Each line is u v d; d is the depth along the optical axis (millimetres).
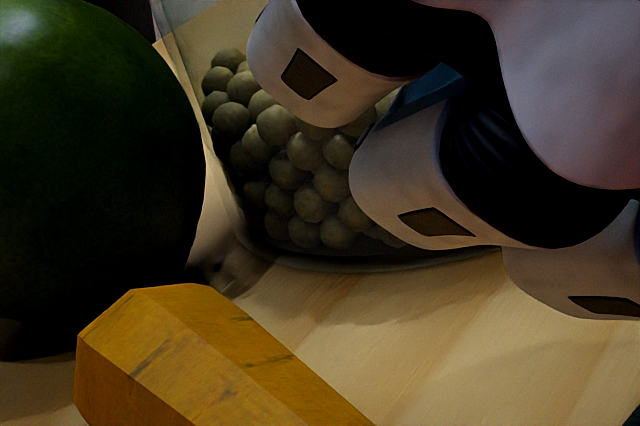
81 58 292
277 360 227
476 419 248
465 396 255
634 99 118
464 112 128
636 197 125
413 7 120
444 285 297
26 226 287
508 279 293
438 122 134
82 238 292
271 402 214
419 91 178
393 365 272
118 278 303
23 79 285
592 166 121
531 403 248
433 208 146
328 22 125
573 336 266
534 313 277
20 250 289
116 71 295
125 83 296
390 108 182
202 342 230
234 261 335
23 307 302
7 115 283
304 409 212
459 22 121
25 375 306
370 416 257
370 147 169
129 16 3898
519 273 173
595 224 127
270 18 149
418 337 280
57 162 286
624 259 138
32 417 288
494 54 122
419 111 148
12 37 289
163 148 300
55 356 311
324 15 125
